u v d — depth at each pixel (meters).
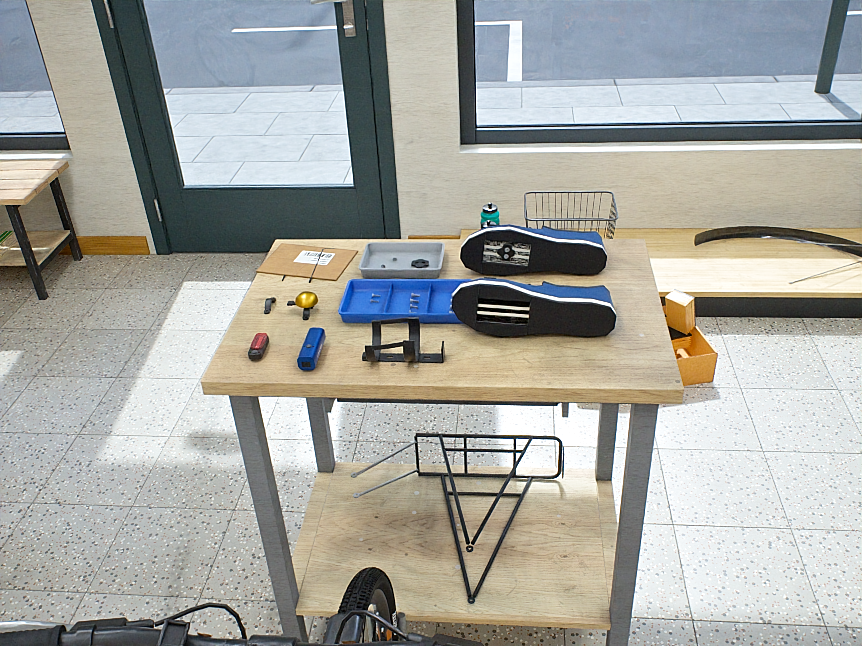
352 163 3.343
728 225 3.335
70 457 2.549
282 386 1.395
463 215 3.420
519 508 1.980
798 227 3.312
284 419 2.652
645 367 1.377
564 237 1.638
